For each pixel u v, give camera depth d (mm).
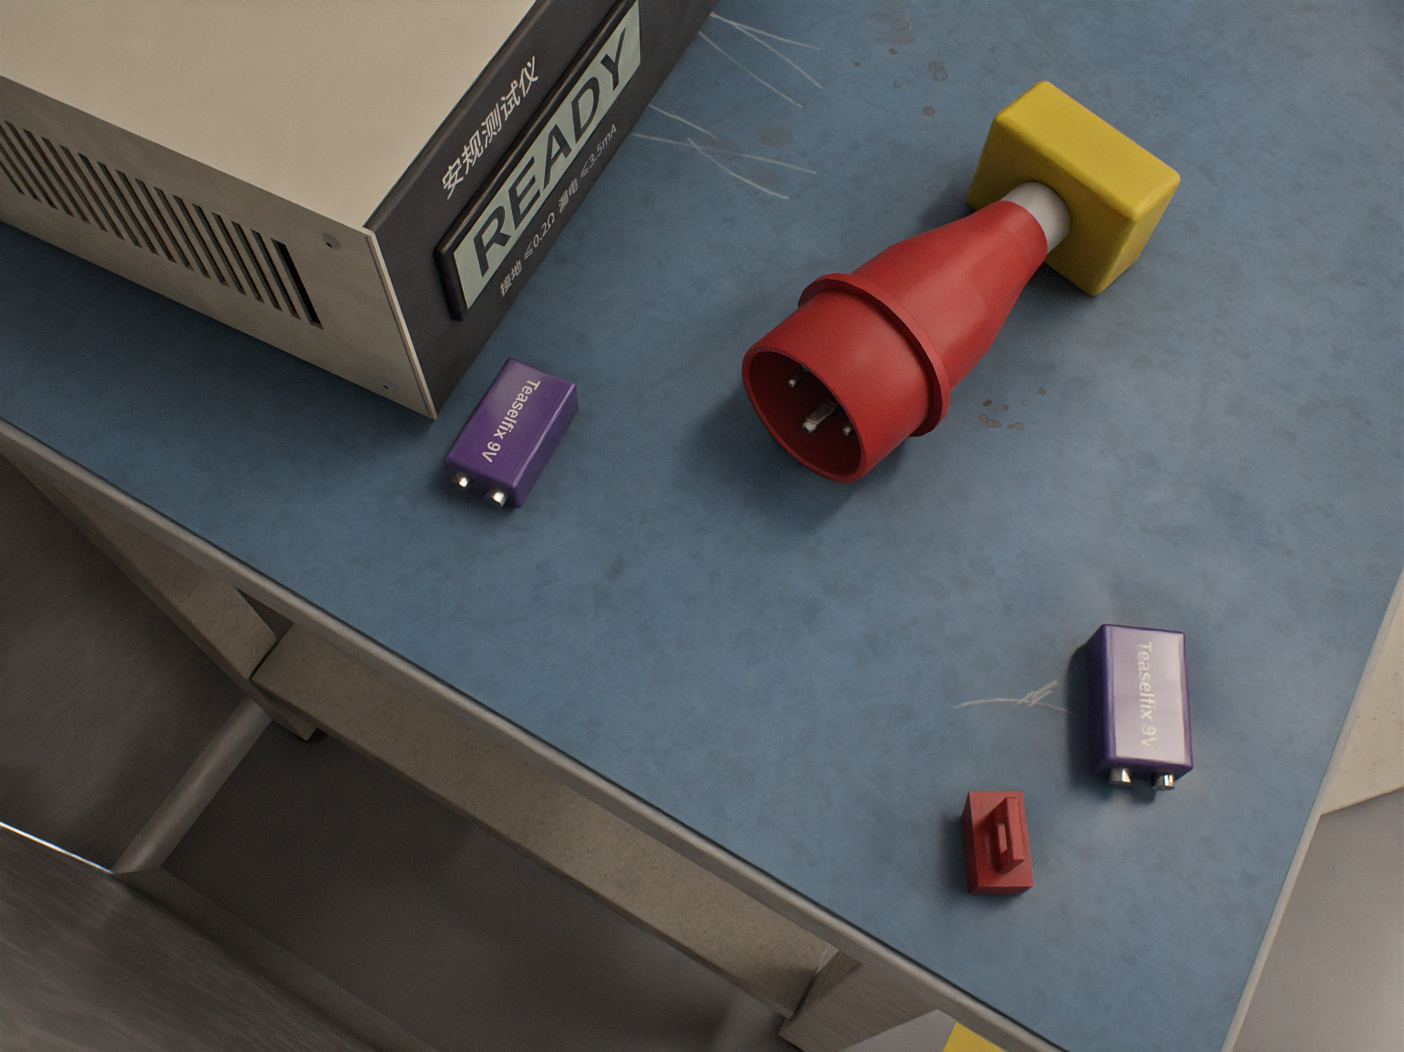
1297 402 460
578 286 475
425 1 387
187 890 1146
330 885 1152
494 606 420
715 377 460
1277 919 384
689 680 410
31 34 378
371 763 1200
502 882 1156
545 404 433
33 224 461
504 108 389
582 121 438
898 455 447
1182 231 492
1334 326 475
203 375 455
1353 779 1201
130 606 962
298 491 436
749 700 408
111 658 973
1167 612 424
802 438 443
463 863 1162
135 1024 537
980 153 507
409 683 422
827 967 845
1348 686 414
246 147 361
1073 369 464
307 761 1200
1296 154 510
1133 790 398
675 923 933
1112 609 424
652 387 457
